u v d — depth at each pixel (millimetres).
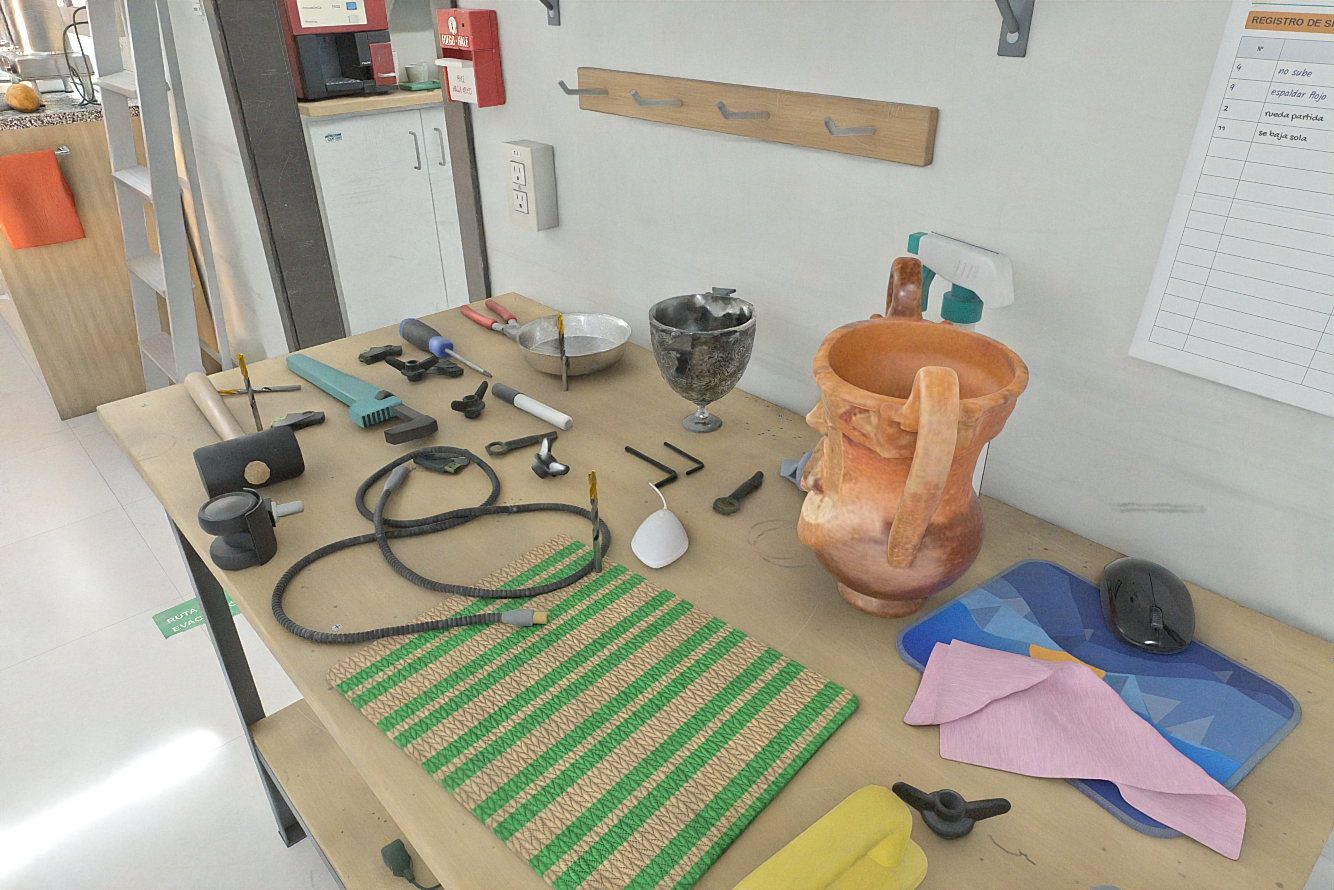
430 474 899
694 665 645
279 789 1274
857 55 818
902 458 597
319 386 1078
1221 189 634
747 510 834
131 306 2788
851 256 903
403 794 553
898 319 686
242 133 2115
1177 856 509
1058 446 801
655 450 938
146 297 2665
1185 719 596
